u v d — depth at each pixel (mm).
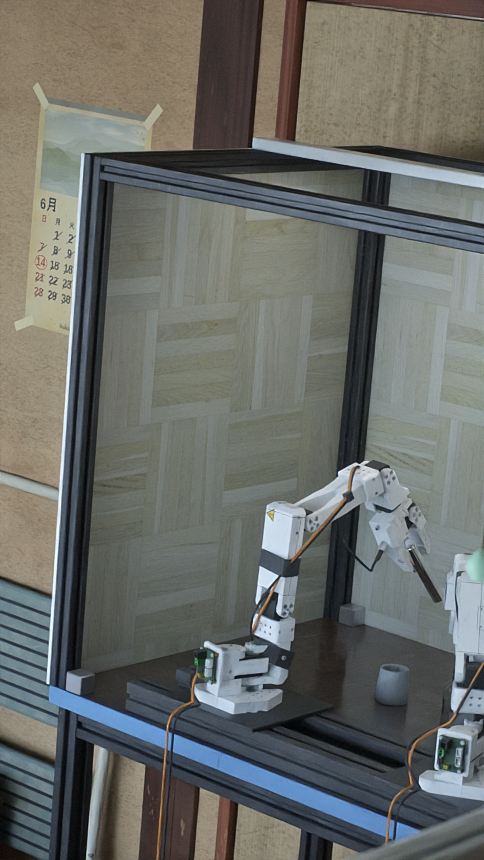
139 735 3190
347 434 3650
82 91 4124
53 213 4203
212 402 3426
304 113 3810
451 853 1013
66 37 4135
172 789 4152
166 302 3313
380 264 3594
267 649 3143
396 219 2806
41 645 4274
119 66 4060
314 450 3618
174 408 3369
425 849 1018
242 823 4073
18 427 4325
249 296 3437
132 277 3253
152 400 3333
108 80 4080
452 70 3611
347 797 2973
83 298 3178
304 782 3011
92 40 4095
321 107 3785
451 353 3531
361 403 3630
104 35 4075
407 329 3581
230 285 3402
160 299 3303
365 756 3074
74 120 4143
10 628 4322
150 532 3386
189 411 3394
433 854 1011
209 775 3138
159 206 3263
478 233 2730
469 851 1020
